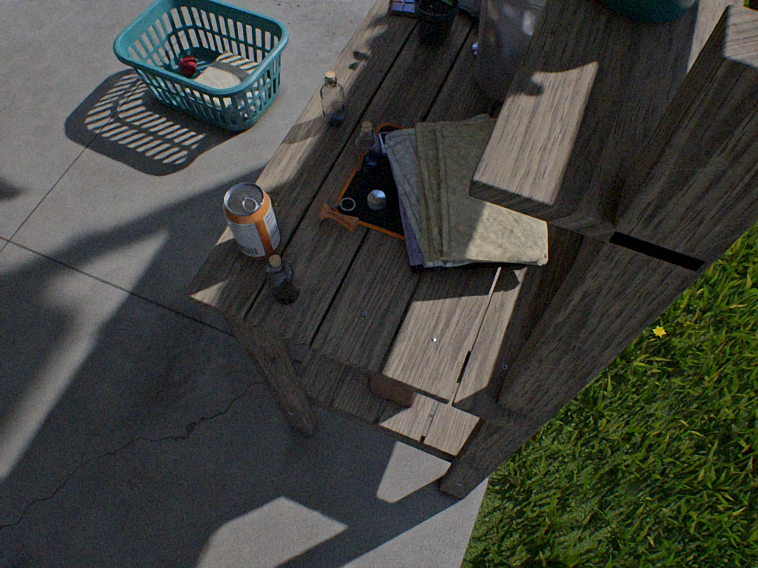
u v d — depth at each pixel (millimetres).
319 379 1387
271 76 2027
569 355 547
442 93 1017
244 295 825
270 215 779
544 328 535
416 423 1337
